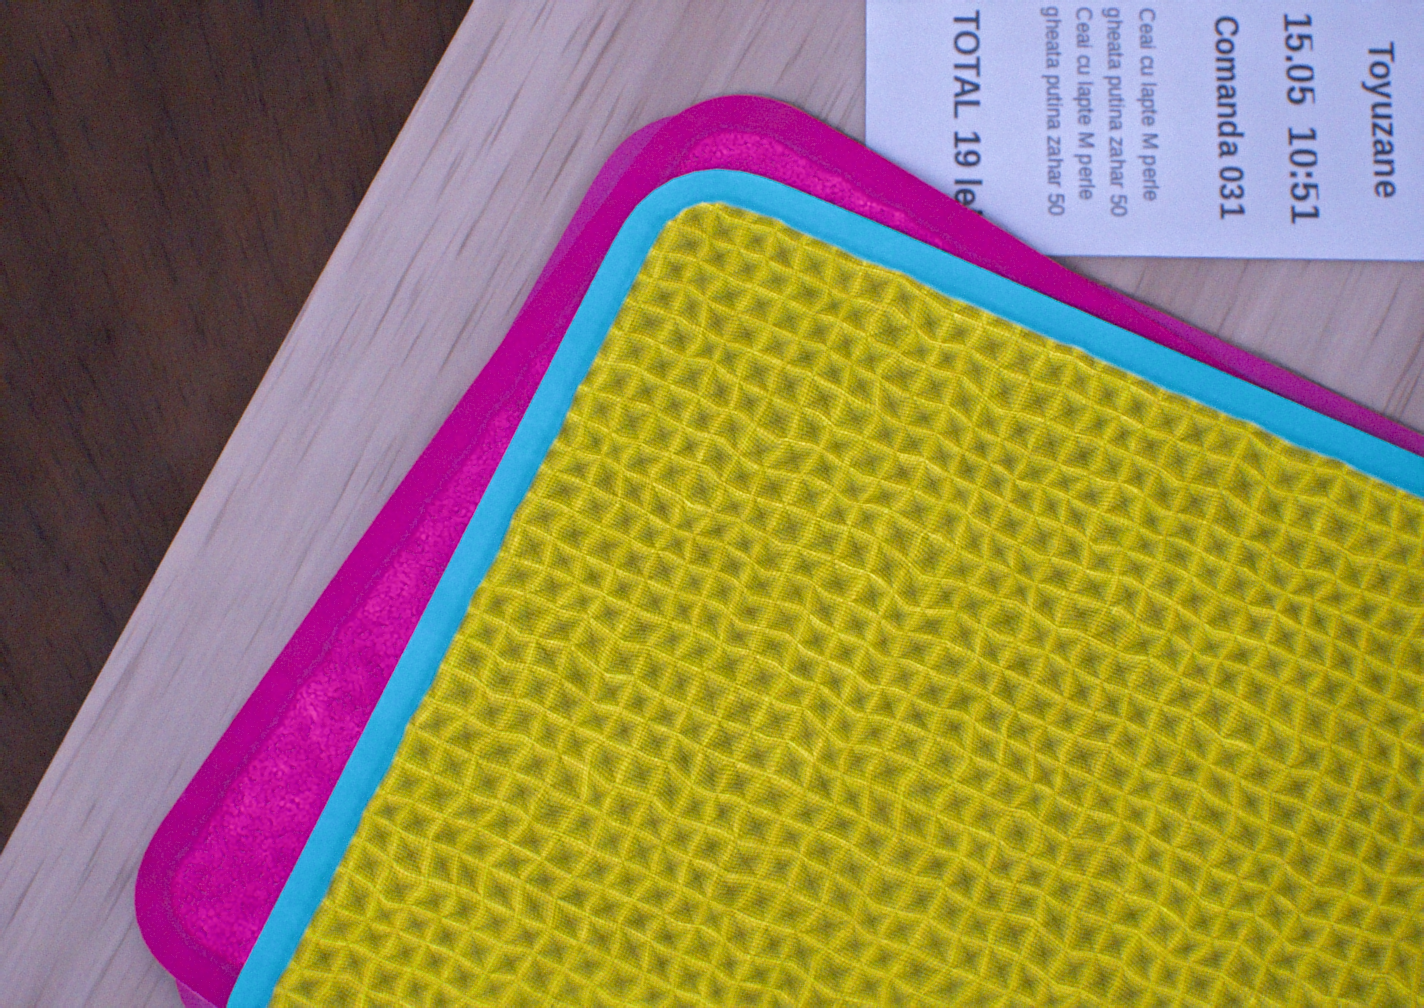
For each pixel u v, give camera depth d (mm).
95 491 1066
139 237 1004
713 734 731
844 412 750
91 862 734
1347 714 730
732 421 750
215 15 979
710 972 716
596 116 780
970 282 758
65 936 730
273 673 741
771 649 736
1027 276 761
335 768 733
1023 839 723
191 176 1019
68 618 1096
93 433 1042
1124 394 750
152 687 745
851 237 761
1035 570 740
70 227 954
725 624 737
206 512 756
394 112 1161
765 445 748
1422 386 760
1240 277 768
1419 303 765
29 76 884
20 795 1130
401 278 770
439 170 777
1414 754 727
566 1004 715
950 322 756
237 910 724
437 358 765
